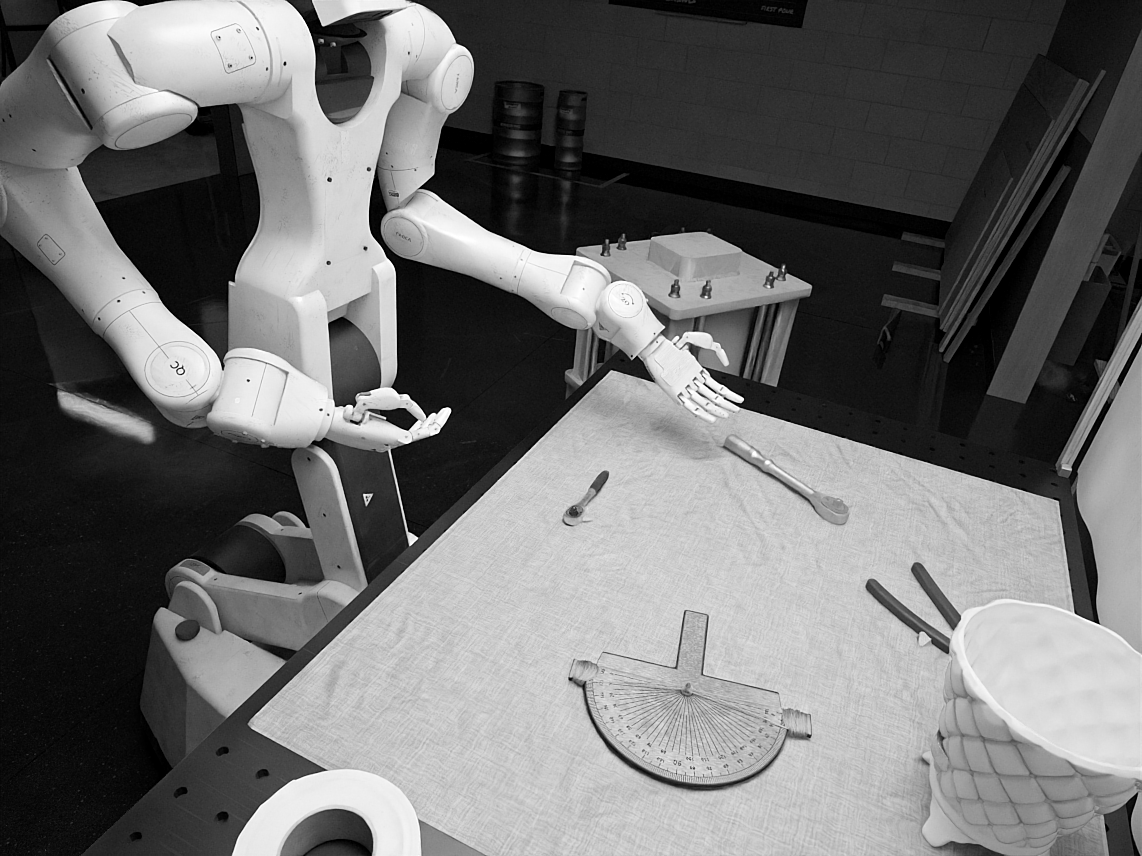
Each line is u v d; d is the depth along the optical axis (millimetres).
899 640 991
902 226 5753
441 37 1009
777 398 1539
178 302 3441
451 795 753
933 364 3626
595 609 989
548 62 6257
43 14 4974
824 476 1308
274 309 967
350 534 1176
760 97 5739
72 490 2263
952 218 5594
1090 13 3759
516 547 1078
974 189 4977
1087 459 1367
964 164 5405
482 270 1249
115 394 2736
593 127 6358
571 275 1250
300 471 1152
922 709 898
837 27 5330
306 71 814
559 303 1229
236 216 4530
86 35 667
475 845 713
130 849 681
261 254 965
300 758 773
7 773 1508
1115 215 5179
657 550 1101
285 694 835
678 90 5951
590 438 1343
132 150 5592
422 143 1137
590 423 1386
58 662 1743
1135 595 974
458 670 885
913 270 4755
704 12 5607
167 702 1393
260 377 859
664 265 1855
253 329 1002
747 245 4970
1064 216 2973
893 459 1377
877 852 743
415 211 1226
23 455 2384
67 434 2501
